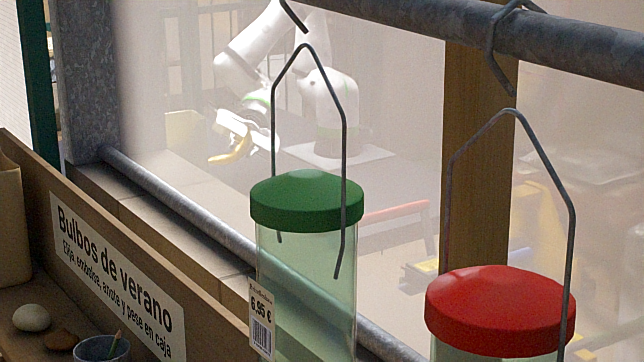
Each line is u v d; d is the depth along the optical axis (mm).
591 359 993
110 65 1966
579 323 998
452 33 474
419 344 1246
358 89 1254
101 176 1927
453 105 849
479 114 827
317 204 606
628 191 910
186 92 1702
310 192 613
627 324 943
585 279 979
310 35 1327
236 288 1454
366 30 1215
